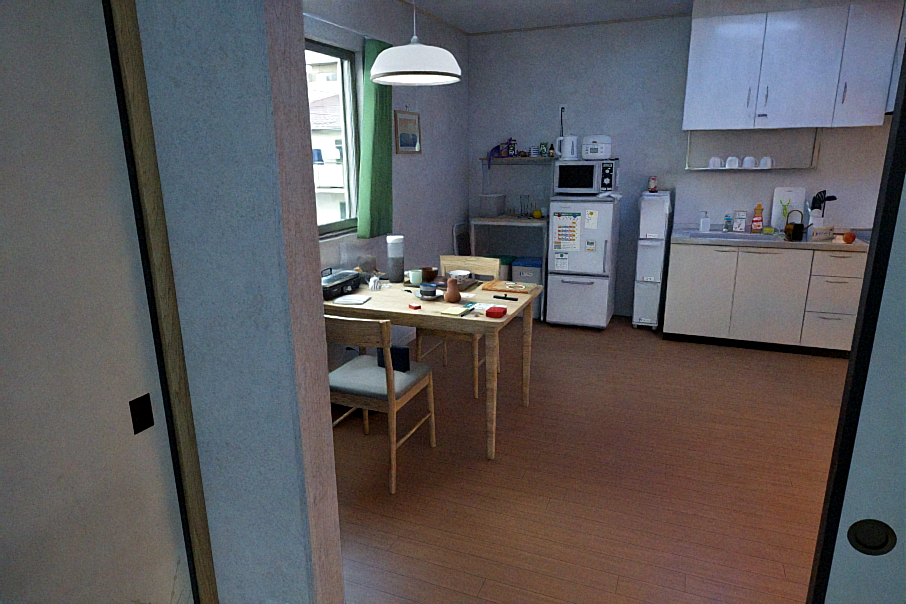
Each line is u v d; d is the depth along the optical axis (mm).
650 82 4505
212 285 1243
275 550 1373
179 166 1197
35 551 1062
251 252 1179
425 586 1912
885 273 793
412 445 2836
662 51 4421
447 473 2585
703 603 1827
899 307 797
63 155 1046
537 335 4512
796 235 3856
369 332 2273
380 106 3459
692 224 4507
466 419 3106
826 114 3722
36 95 994
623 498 2384
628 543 2110
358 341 2294
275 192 1110
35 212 1010
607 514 2280
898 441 837
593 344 4287
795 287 3886
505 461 2679
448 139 4758
